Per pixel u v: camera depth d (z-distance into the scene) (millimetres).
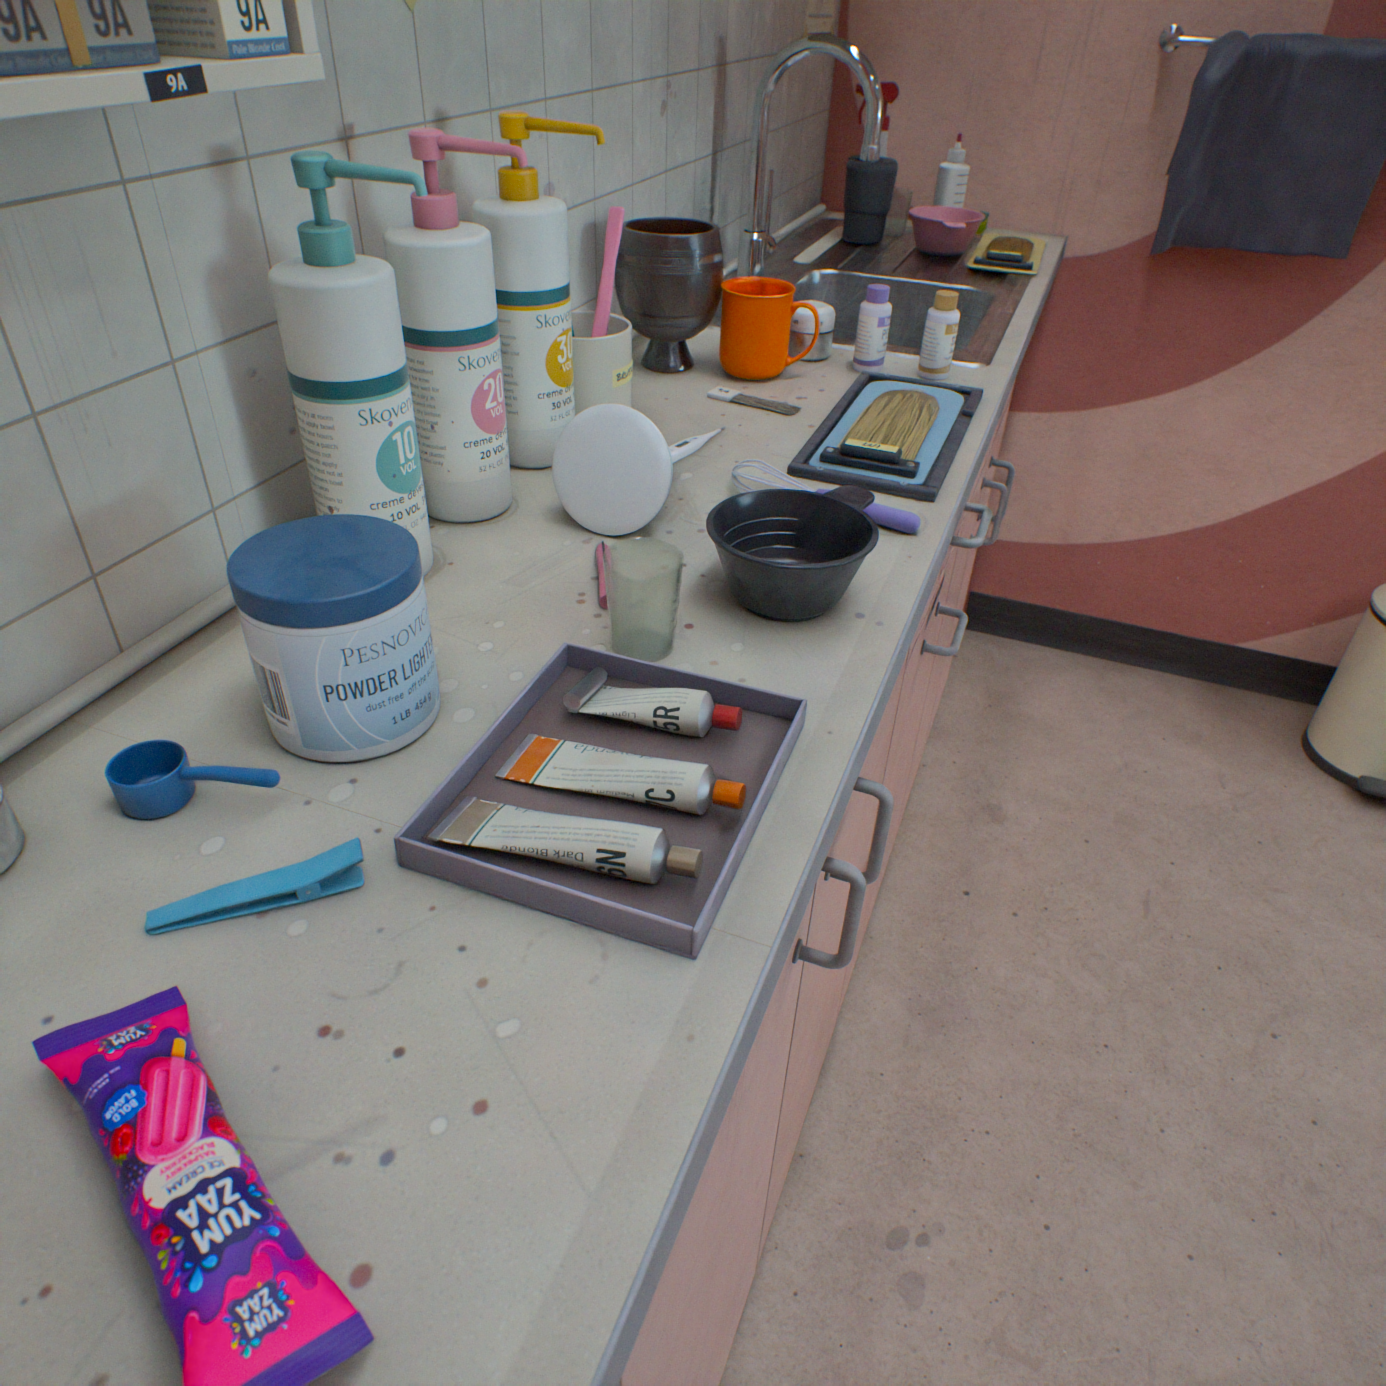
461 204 922
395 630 585
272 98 693
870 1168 1354
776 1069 821
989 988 1599
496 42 913
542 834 544
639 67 1180
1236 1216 1315
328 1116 432
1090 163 1858
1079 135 1840
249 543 598
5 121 533
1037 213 1933
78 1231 391
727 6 1374
